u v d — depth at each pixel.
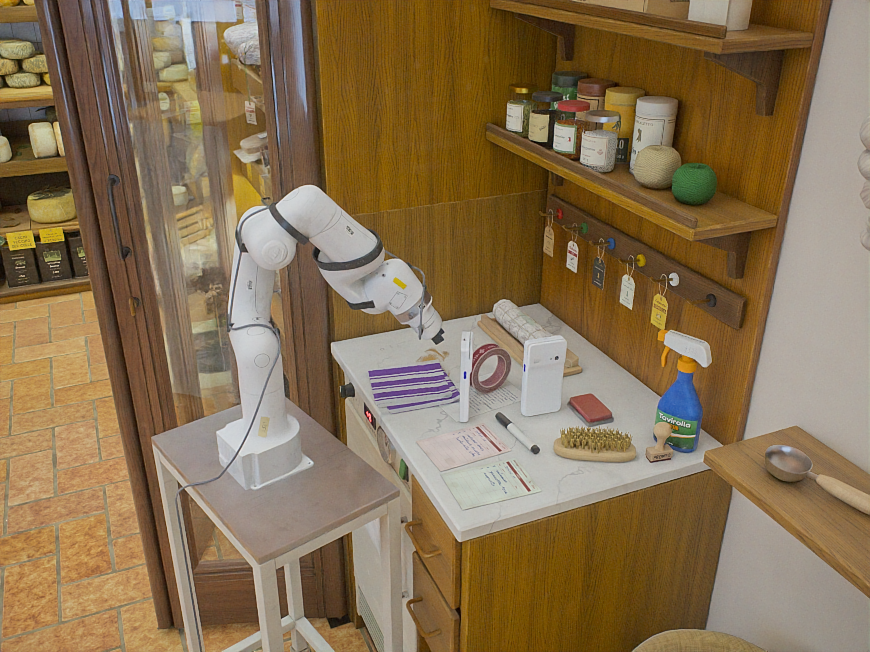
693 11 1.262
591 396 1.682
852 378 1.291
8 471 2.988
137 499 2.090
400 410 1.668
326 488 1.521
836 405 1.330
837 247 1.274
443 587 1.483
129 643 2.282
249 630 2.322
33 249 4.310
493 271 2.043
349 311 1.929
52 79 1.634
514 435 1.580
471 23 1.758
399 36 1.709
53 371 3.635
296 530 1.418
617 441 1.505
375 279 1.498
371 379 1.775
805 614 1.477
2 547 2.628
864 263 1.234
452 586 1.440
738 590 1.637
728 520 1.627
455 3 1.727
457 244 1.970
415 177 1.854
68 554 2.599
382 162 1.808
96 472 2.979
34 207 4.187
